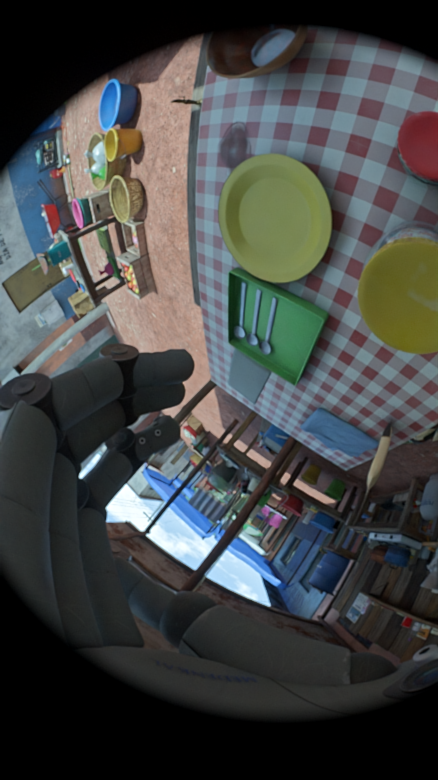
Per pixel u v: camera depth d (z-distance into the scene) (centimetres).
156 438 7.7
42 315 278.1
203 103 17.0
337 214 25.6
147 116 64.2
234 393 87.7
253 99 15.4
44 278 255.0
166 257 168.7
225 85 13.7
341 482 287.4
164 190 113.9
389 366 38.7
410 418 43.8
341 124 15.3
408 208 19.8
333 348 43.9
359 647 110.6
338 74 9.1
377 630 106.8
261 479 157.3
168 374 6.7
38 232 184.0
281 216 29.7
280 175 24.0
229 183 27.3
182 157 87.8
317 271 34.1
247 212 31.8
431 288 12.5
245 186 27.6
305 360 50.3
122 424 6.4
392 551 144.2
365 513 258.5
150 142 83.0
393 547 147.1
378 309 16.2
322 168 21.4
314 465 298.8
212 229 38.4
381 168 17.8
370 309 16.6
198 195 33.4
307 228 29.1
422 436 135.8
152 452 7.7
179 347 287.3
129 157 97.7
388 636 90.8
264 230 33.0
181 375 7.1
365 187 20.8
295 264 33.7
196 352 264.5
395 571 164.7
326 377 50.9
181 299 201.4
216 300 53.9
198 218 37.8
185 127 69.5
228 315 51.0
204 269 48.2
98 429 5.2
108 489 5.3
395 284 14.0
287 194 26.4
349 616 153.3
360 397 48.9
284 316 44.7
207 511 261.6
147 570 137.0
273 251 35.3
